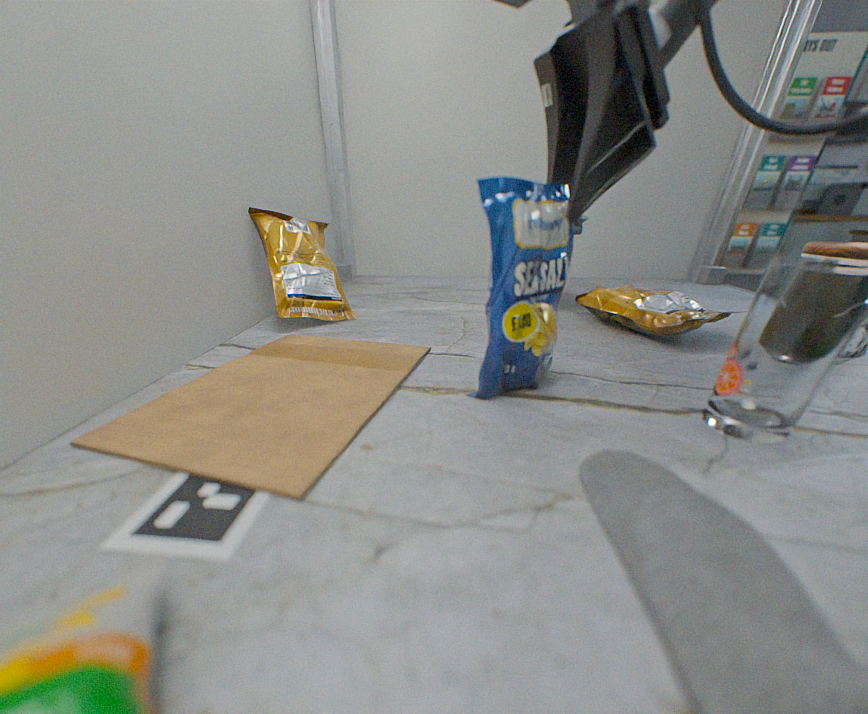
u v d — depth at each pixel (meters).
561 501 0.223
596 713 0.129
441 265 0.953
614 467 0.246
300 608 0.165
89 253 0.309
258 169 0.557
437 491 0.232
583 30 0.258
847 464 0.251
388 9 0.709
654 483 0.231
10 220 0.252
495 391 0.334
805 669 0.120
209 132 0.444
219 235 0.477
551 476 0.243
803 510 0.213
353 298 0.735
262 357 0.433
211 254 0.464
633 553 0.185
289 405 0.324
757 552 0.182
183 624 0.159
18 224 0.257
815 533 0.198
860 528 0.201
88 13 0.292
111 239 0.328
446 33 0.718
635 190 0.818
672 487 0.228
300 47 0.665
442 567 0.183
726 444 0.273
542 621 0.158
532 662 0.144
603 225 0.862
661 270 0.897
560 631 0.154
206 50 0.429
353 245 0.942
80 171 0.297
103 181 0.317
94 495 0.232
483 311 0.630
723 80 0.276
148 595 0.141
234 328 0.522
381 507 0.220
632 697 0.133
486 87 0.755
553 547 0.193
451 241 0.920
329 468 0.253
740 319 0.575
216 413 0.315
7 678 0.099
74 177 0.292
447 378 0.384
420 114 0.792
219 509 0.219
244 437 0.281
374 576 0.179
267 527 0.207
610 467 0.246
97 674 0.102
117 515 0.216
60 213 0.284
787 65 0.660
